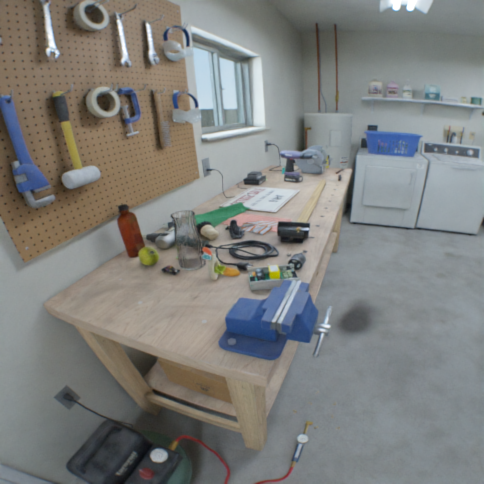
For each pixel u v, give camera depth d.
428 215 2.758
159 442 0.856
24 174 0.574
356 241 2.726
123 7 0.681
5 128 0.524
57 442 0.753
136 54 0.818
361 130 3.178
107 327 0.632
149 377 1.126
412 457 0.858
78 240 0.835
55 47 0.535
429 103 2.694
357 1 1.664
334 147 2.902
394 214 2.860
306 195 1.520
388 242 2.672
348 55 2.696
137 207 1.065
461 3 1.359
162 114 1.038
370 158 2.629
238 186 1.749
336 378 1.317
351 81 2.872
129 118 0.858
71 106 0.673
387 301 1.857
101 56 0.697
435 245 2.559
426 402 1.104
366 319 1.712
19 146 0.548
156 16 0.824
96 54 0.678
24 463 0.611
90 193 0.820
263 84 1.975
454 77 2.410
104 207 0.885
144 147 0.996
